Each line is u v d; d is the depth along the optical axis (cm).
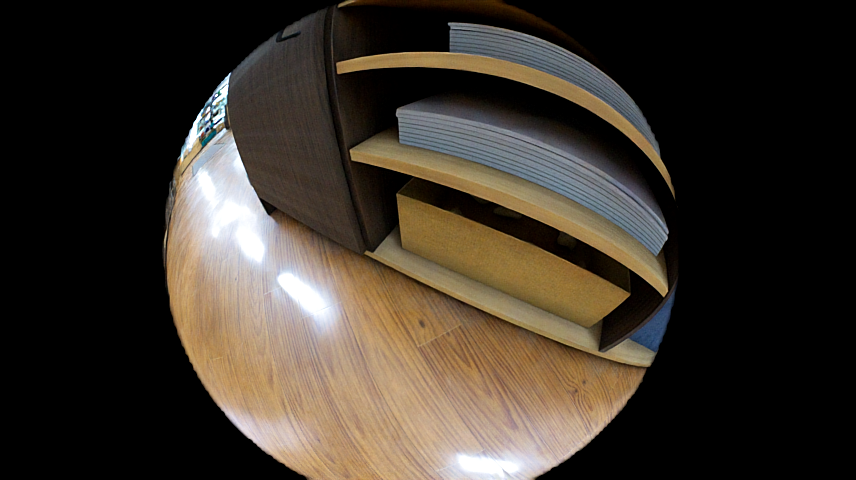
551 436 22.4
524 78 10.5
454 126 20.2
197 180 108.2
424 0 10.1
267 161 34.3
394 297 44.8
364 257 51.3
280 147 28.2
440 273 38.3
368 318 41.7
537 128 19.2
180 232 61.6
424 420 29.0
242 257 50.9
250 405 24.4
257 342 35.7
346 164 26.5
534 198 18.5
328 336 38.8
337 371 34.3
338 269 49.1
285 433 22.6
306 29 9.3
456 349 37.7
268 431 21.0
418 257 40.5
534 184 20.0
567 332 29.8
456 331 40.0
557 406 27.3
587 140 20.2
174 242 56.5
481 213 47.6
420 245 38.1
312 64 14.1
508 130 17.6
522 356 35.8
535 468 15.8
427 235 35.1
